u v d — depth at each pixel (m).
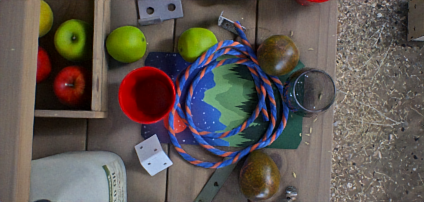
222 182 0.886
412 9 1.766
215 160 0.889
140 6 0.892
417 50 1.801
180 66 0.891
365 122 1.791
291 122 0.888
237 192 0.888
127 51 0.832
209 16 0.897
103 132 0.891
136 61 0.894
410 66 1.799
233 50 0.867
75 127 0.891
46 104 0.881
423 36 1.713
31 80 0.412
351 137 1.791
